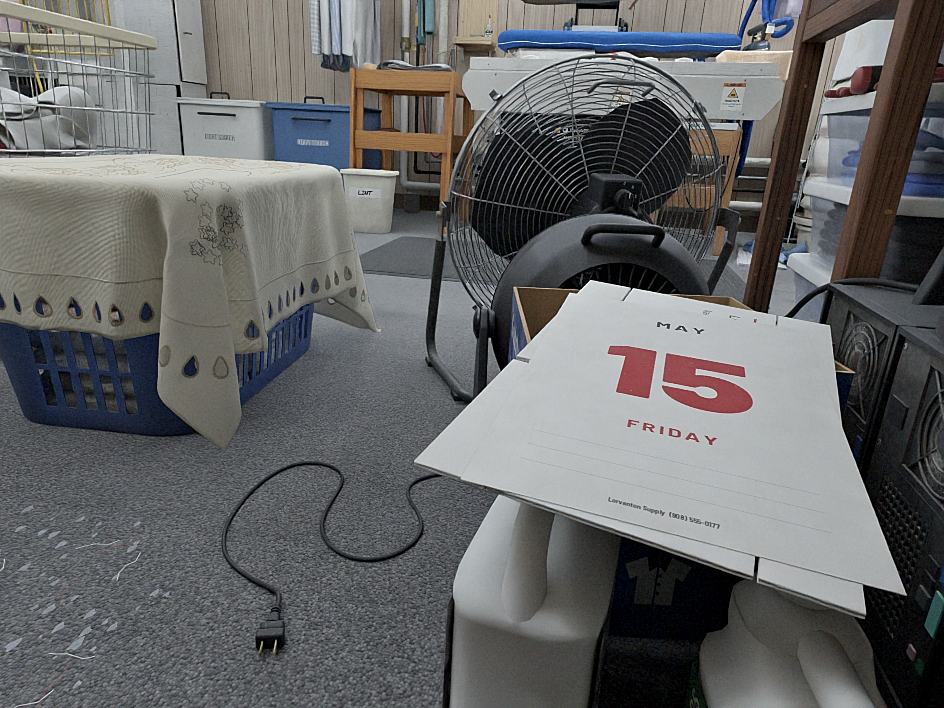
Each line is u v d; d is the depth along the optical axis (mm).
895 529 515
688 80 2914
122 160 1328
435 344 1423
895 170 658
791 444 446
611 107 1215
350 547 785
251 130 3882
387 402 1213
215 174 1347
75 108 1382
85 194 856
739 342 604
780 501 387
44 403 1041
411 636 652
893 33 647
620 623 659
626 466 410
